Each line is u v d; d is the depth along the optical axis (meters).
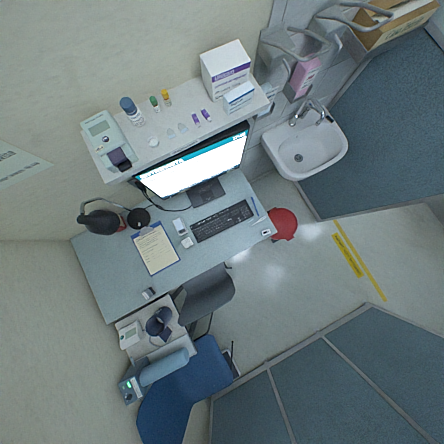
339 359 1.233
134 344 0.934
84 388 0.688
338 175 1.189
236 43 0.385
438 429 0.735
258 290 1.640
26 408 0.523
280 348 1.574
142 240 0.952
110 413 0.730
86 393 0.686
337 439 0.859
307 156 1.059
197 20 0.346
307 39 0.513
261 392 1.296
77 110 0.389
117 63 0.346
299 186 1.686
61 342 0.695
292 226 1.279
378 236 1.703
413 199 0.845
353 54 0.555
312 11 0.442
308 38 0.512
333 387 1.085
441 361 0.940
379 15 0.512
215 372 1.141
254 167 1.422
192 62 0.416
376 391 0.960
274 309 1.617
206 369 1.147
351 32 0.532
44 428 0.537
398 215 1.729
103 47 0.315
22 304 0.641
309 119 0.939
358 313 1.533
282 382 1.287
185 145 0.432
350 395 1.002
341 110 0.949
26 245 0.758
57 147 0.445
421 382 0.901
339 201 1.303
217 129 0.438
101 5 0.270
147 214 0.958
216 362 1.148
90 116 0.415
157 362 0.830
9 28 0.248
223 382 1.127
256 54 0.478
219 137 0.572
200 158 0.631
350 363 1.166
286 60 0.458
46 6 0.246
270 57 0.438
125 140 0.392
